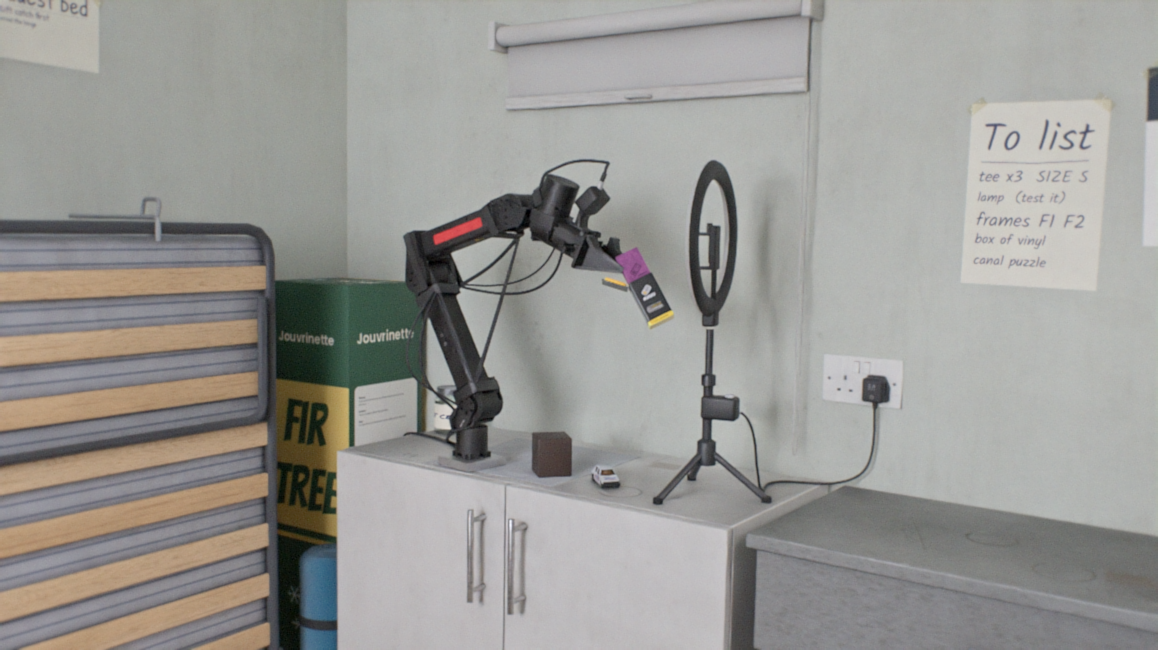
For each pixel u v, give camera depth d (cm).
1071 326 167.6
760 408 200.6
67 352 172.3
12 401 165.6
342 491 210.7
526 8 227.0
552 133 225.1
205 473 197.4
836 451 192.2
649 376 214.7
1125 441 164.0
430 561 197.6
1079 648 132.9
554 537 179.8
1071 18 164.6
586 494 179.6
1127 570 143.4
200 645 199.1
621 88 212.0
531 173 229.1
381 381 236.9
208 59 228.7
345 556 211.5
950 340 178.9
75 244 174.0
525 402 234.2
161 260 186.9
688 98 202.7
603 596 174.6
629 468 199.6
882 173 183.9
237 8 233.7
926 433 182.3
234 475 202.8
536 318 230.9
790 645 156.5
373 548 206.5
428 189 247.2
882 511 171.9
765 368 199.4
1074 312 167.2
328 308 230.0
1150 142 159.2
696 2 202.9
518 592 185.3
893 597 146.7
